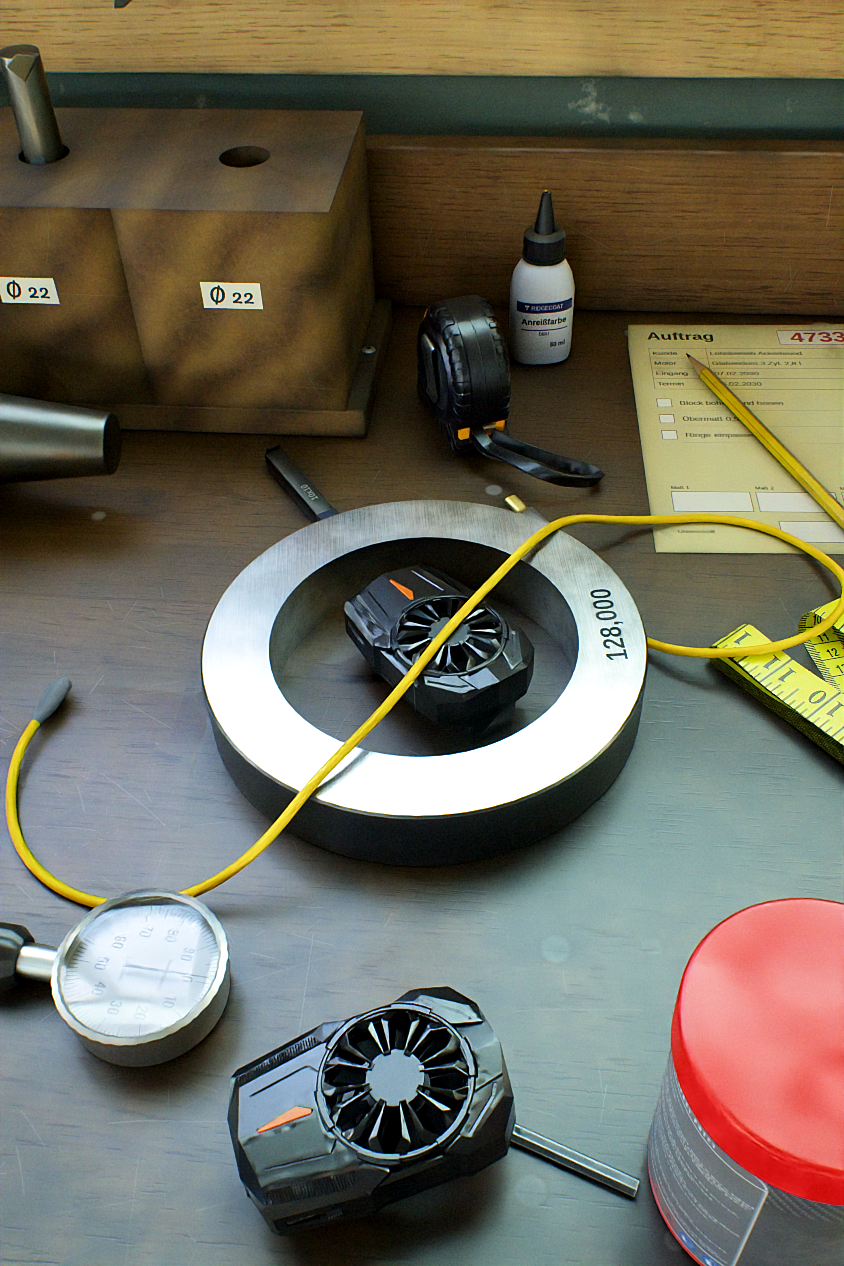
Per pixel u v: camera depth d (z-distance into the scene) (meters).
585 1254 0.353
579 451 0.635
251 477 0.626
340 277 0.598
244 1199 0.367
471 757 0.448
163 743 0.498
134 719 0.508
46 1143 0.381
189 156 0.607
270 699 0.472
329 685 0.519
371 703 0.511
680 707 0.505
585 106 0.717
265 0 0.676
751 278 0.711
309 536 0.542
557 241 0.643
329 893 0.444
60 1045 0.404
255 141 0.618
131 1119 0.386
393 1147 0.351
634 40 0.671
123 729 0.504
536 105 0.719
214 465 0.635
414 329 0.727
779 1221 0.303
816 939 0.318
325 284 0.584
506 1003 0.411
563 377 0.685
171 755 0.494
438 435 0.648
